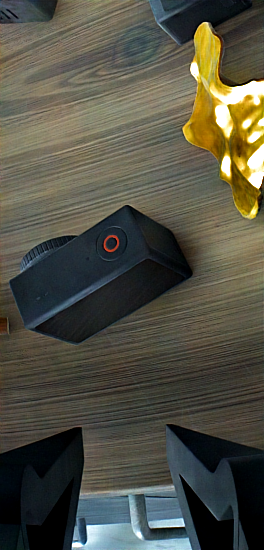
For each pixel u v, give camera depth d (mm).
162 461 373
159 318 410
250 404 369
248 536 125
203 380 385
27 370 428
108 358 412
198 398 381
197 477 167
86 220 455
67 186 471
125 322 417
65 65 511
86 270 389
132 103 477
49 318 389
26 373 428
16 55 533
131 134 468
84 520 883
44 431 407
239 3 463
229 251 411
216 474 149
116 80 489
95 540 1239
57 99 502
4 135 508
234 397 374
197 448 177
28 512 138
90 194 462
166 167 449
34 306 392
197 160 442
